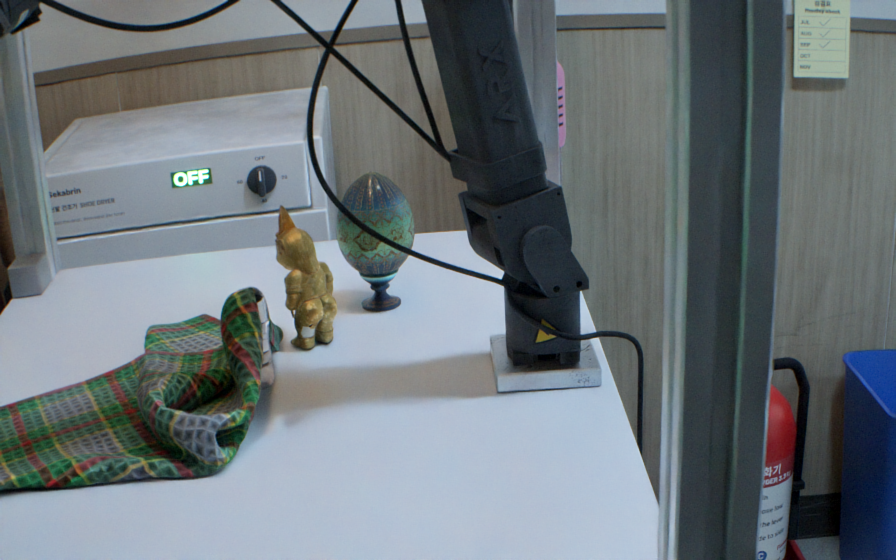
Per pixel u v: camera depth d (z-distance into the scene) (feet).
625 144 5.905
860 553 6.717
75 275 4.225
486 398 3.205
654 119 5.850
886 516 6.268
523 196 3.023
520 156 2.893
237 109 5.203
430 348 3.489
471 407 3.164
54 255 4.215
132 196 4.602
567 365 3.231
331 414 3.160
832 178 6.116
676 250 1.676
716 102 1.484
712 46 1.443
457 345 3.500
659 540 1.975
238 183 4.641
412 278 3.977
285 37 5.388
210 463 2.888
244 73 5.467
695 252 1.595
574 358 3.241
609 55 5.645
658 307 6.410
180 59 5.367
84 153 4.747
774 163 1.534
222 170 4.602
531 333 3.188
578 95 5.741
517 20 3.856
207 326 3.692
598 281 6.291
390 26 5.429
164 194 4.619
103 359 3.548
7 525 2.757
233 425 2.929
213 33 5.340
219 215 4.703
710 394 1.712
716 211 1.566
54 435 3.103
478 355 3.436
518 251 3.009
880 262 6.407
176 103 5.458
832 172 6.098
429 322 3.652
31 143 3.901
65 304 3.976
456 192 5.940
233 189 4.651
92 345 3.647
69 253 4.671
